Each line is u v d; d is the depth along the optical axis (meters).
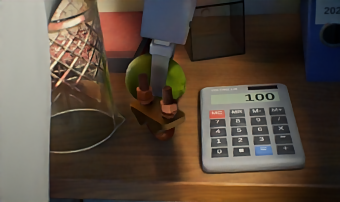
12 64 0.145
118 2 0.942
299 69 0.740
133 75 0.657
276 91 0.656
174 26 0.578
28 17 0.160
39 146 0.161
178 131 0.634
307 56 0.695
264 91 0.658
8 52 0.144
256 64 0.762
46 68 0.174
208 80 0.733
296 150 0.563
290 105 0.630
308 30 0.679
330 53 0.687
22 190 0.149
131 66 0.662
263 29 0.862
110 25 0.864
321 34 0.676
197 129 0.635
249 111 0.623
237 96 0.653
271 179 0.548
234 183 0.548
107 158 0.600
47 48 0.180
